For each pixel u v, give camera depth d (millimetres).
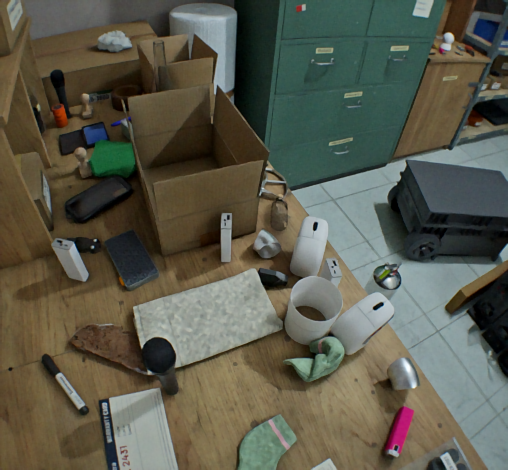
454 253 1947
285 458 518
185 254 783
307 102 1771
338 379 615
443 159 2659
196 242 782
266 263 782
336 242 1986
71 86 1161
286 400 585
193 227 743
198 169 976
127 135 1051
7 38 650
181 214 701
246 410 569
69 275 706
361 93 1879
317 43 1540
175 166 978
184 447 519
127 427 528
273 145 1887
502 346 1551
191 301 668
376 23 1575
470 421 1327
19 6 783
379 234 2051
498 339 1569
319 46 1554
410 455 522
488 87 2497
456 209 1674
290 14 1379
